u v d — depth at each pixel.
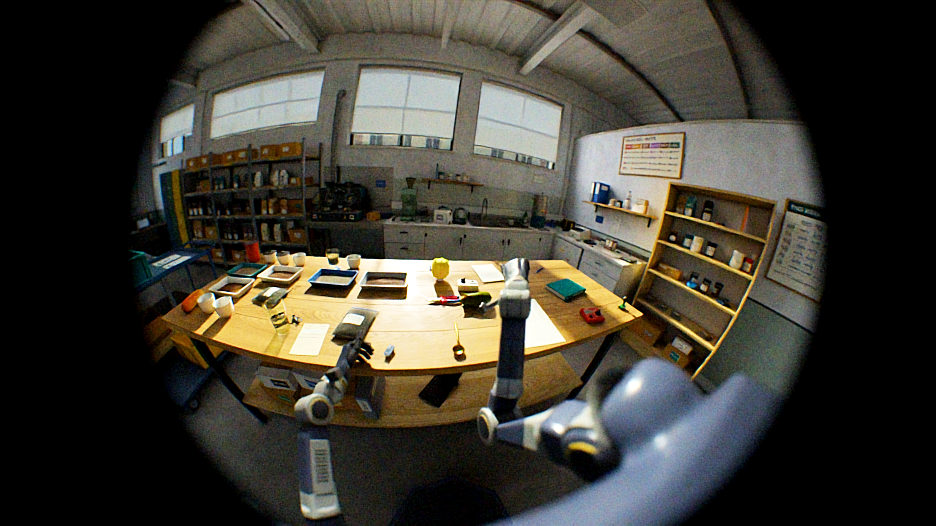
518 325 0.358
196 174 1.177
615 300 0.916
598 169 2.528
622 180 2.123
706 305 1.035
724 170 0.868
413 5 1.240
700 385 0.863
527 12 1.323
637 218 1.931
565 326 0.704
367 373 0.425
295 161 1.940
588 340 0.654
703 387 0.825
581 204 2.932
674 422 0.062
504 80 2.384
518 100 2.612
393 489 0.452
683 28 0.649
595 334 0.655
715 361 0.808
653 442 0.061
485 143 2.730
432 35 1.864
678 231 1.400
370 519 0.267
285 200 1.781
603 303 0.885
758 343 0.470
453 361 0.508
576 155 2.979
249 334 0.345
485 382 1.004
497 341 0.610
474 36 1.869
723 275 0.909
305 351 0.395
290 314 0.506
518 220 3.188
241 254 1.717
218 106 1.089
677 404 0.071
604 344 0.901
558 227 3.222
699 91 1.342
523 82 2.412
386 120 2.252
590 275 2.058
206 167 1.077
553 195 3.234
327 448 0.168
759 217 0.589
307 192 2.160
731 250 0.850
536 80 2.484
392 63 1.912
